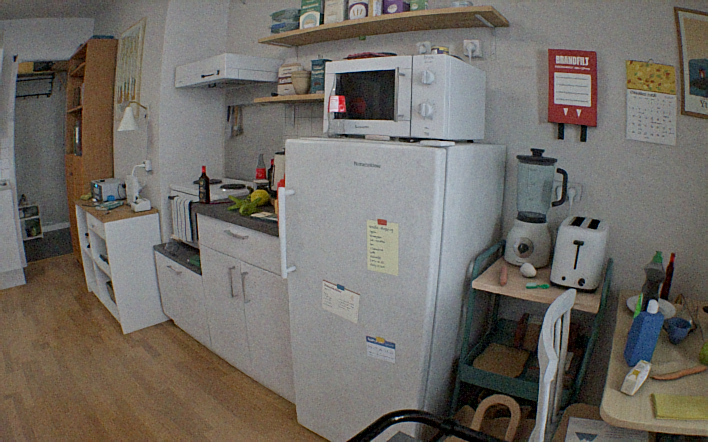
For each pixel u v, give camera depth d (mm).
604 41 1213
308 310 1352
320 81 1799
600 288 1101
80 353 1764
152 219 2239
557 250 1123
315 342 1358
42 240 3634
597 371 1377
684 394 604
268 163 2308
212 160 2531
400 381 1166
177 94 2223
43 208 3939
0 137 2417
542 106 1409
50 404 1247
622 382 718
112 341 1985
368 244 1161
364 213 1155
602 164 1304
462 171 1137
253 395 1745
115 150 2699
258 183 1859
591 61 1225
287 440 1452
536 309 1525
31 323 1896
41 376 1422
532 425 1128
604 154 1294
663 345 836
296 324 1401
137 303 2180
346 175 1173
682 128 1087
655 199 1192
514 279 1209
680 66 1033
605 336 1352
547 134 1415
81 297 2465
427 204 1036
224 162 2579
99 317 2235
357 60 1291
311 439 1474
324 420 1413
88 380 1549
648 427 553
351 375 1283
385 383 1202
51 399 1285
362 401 1274
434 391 1242
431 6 1600
